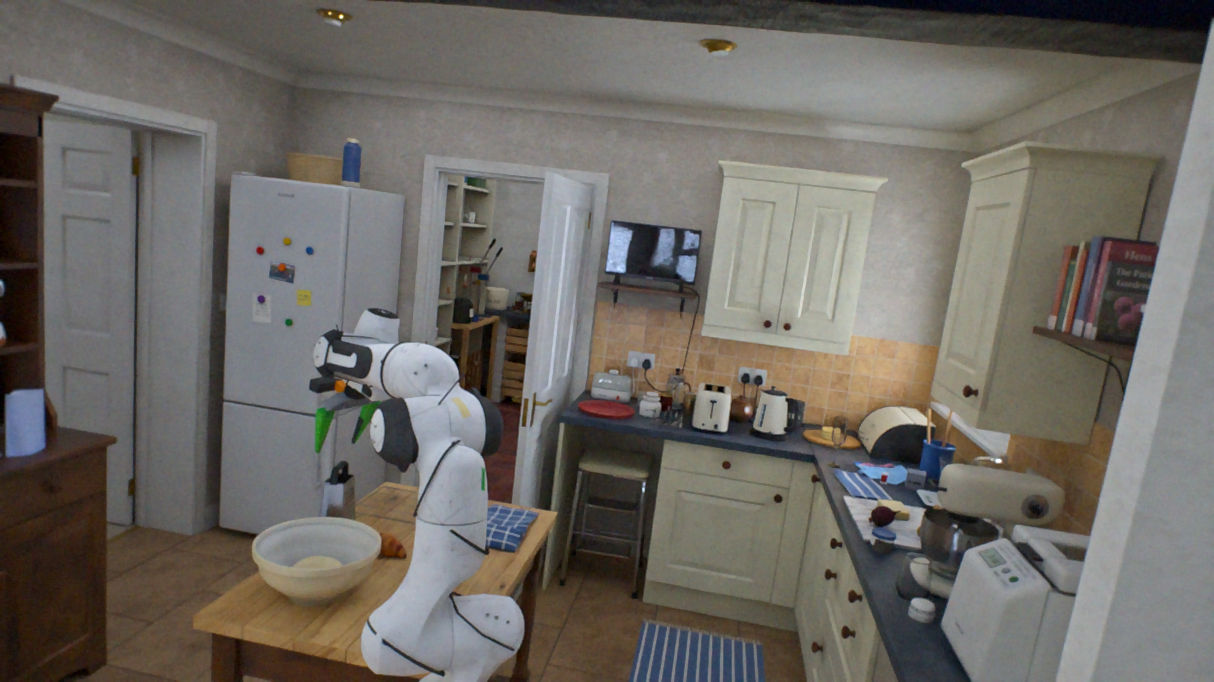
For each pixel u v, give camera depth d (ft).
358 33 9.611
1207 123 1.359
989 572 5.358
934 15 3.923
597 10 4.576
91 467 8.202
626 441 13.311
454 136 13.036
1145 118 6.896
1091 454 6.962
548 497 12.873
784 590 11.255
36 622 7.772
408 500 7.923
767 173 11.209
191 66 10.809
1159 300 1.432
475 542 3.707
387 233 12.802
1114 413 6.716
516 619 3.865
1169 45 3.930
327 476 11.966
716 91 10.597
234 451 12.185
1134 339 5.760
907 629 5.933
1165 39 3.842
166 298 11.736
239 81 11.876
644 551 13.555
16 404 7.436
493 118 12.874
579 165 12.741
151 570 11.077
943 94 9.125
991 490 6.475
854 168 12.000
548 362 11.338
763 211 11.328
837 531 8.838
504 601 3.921
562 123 12.686
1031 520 6.459
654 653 10.454
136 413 12.139
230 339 11.899
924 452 10.062
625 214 12.729
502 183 24.169
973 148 11.633
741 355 12.718
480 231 22.465
